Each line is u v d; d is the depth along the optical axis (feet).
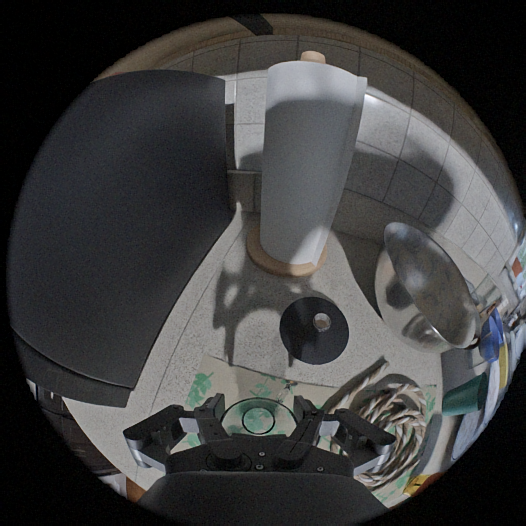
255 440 0.189
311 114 0.325
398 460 0.210
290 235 0.729
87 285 0.241
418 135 0.432
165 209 0.484
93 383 0.217
